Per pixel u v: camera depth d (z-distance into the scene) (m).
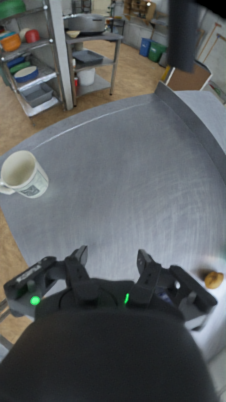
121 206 0.317
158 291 0.291
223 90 1.015
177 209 0.317
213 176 0.330
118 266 0.301
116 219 0.314
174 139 0.344
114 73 1.048
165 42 1.084
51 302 0.063
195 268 0.297
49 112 1.369
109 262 0.302
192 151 0.340
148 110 0.358
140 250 0.143
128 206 0.317
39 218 0.314
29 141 0.340
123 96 1.411
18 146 0.338
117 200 0.319
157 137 0.343
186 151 0.339
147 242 0.307
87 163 0.331
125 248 0.306
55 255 0.304
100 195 0.321
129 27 1.187
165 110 0.360
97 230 0.311
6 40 0.310
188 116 0.320
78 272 0.087
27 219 0.314
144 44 1.327
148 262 0.115
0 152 1.306
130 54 1.666
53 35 0.424
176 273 0.088
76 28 0.442
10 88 1.415
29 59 0.904
